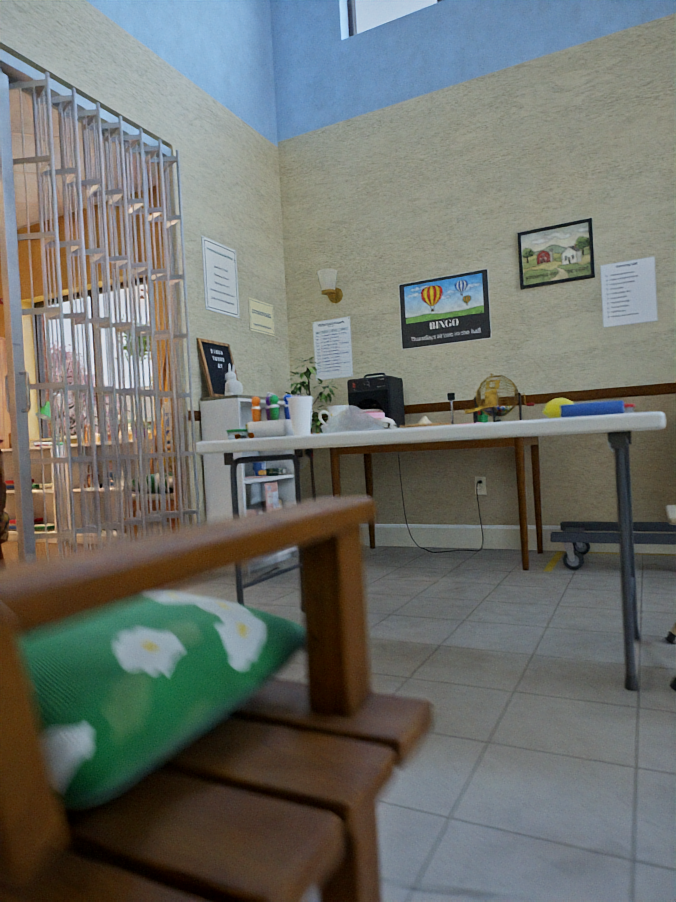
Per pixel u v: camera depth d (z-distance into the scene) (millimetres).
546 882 950
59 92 2794
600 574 2993
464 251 3876
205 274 3654
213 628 524
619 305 3482
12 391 2569
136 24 3239
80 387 2725
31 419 5856
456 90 3866
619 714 1501
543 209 3654
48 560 314
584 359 3578
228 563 384
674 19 3318
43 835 207
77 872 357
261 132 4284
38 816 205
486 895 930
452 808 1154
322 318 4351
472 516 3908
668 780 1208
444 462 3980
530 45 3657
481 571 3207
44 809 208
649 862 981
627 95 3432
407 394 4080
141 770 420
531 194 3682
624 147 3448
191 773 470
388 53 4063
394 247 4088
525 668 1832
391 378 3814
